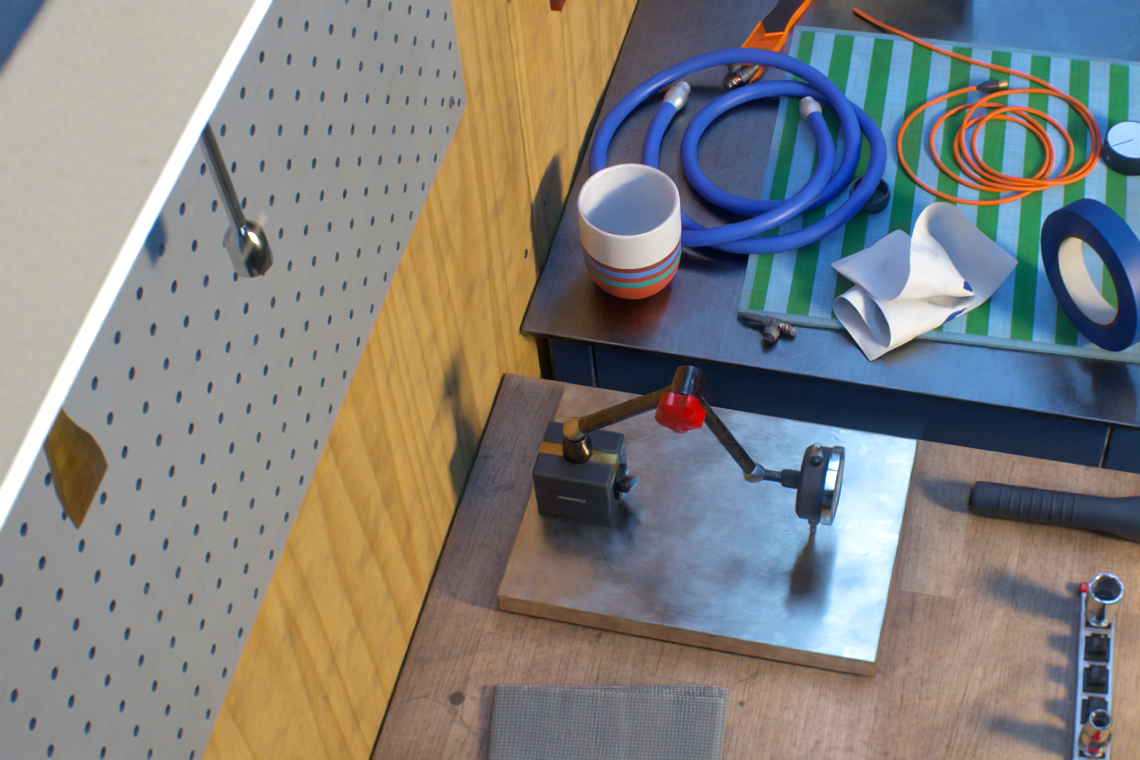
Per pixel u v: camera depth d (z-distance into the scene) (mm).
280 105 960
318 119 1016
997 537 1460
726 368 1634
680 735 1354
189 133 221
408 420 1339
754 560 1425
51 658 792
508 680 1395
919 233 1583
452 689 1392
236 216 811
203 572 949
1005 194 1680
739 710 1374
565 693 1379
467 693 1389
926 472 1501
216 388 934
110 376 815
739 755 1351
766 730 1363
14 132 163
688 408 1305
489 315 1510
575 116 1689
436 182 1319
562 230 1675
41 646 781
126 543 854
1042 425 1597
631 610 1401
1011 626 1409
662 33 1831
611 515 1437
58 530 784
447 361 1413
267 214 966
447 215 1357
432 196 1315
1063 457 1624
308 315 1047
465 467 1507
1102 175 1691
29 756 780
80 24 172
